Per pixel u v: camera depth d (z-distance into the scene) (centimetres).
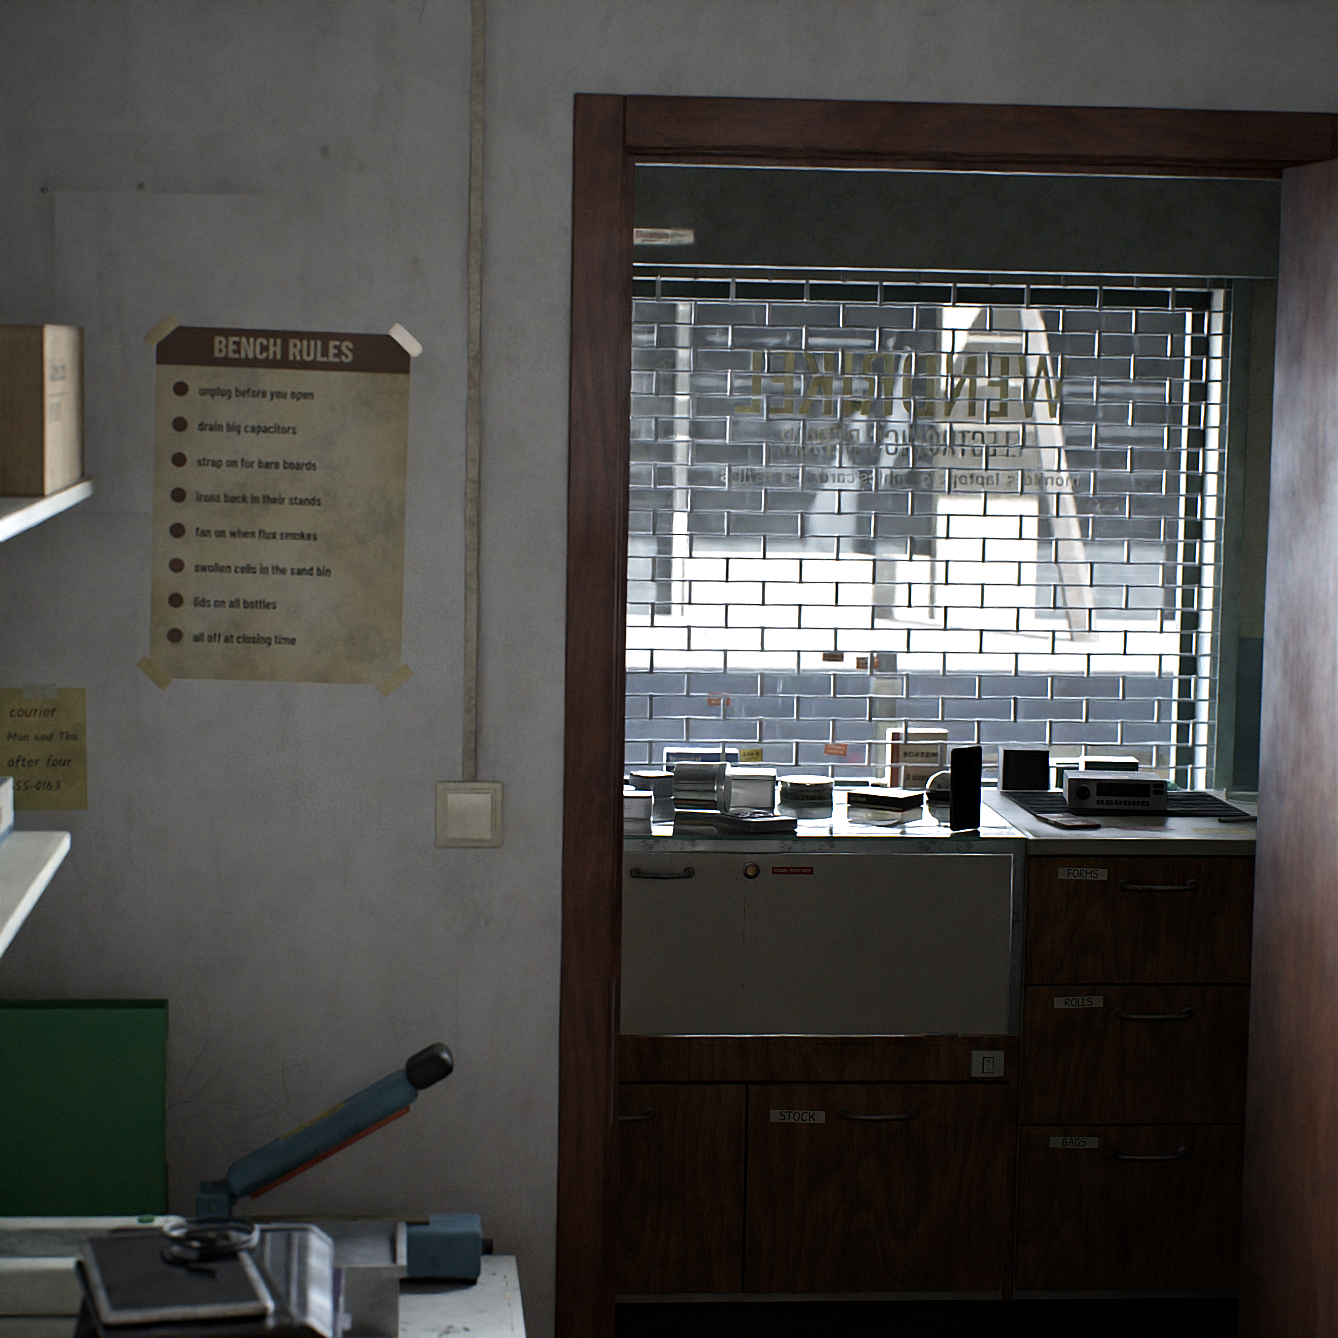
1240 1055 563.4
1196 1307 575.0
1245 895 560.2
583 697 372.8
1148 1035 561.4
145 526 367.3
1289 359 369.6
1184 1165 564.7
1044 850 555.8
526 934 376.7
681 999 554.8
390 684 371.7
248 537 368.4
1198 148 372.2
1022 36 370.2
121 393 365.4
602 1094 378.3
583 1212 379.7
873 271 832.3
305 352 366.6
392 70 364.1
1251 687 853.8
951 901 557.2
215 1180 376.6
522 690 373.4
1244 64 372.9
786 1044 557.6
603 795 374.3
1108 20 370.9
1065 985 559.4
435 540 370.5
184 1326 261.8
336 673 371.1
